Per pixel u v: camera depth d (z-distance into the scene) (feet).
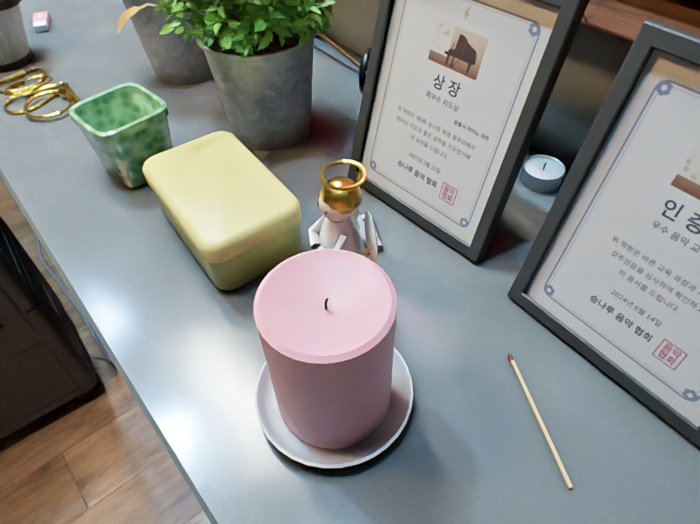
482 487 1.035
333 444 1.057
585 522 0.989
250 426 1.131
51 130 1.911
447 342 1.264
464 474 1.053
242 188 1.370
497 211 1.323
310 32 1.506
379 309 0.900
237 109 1.683
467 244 1.421
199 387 1.197
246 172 1.414
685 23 1.128
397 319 1.312
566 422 1.122
